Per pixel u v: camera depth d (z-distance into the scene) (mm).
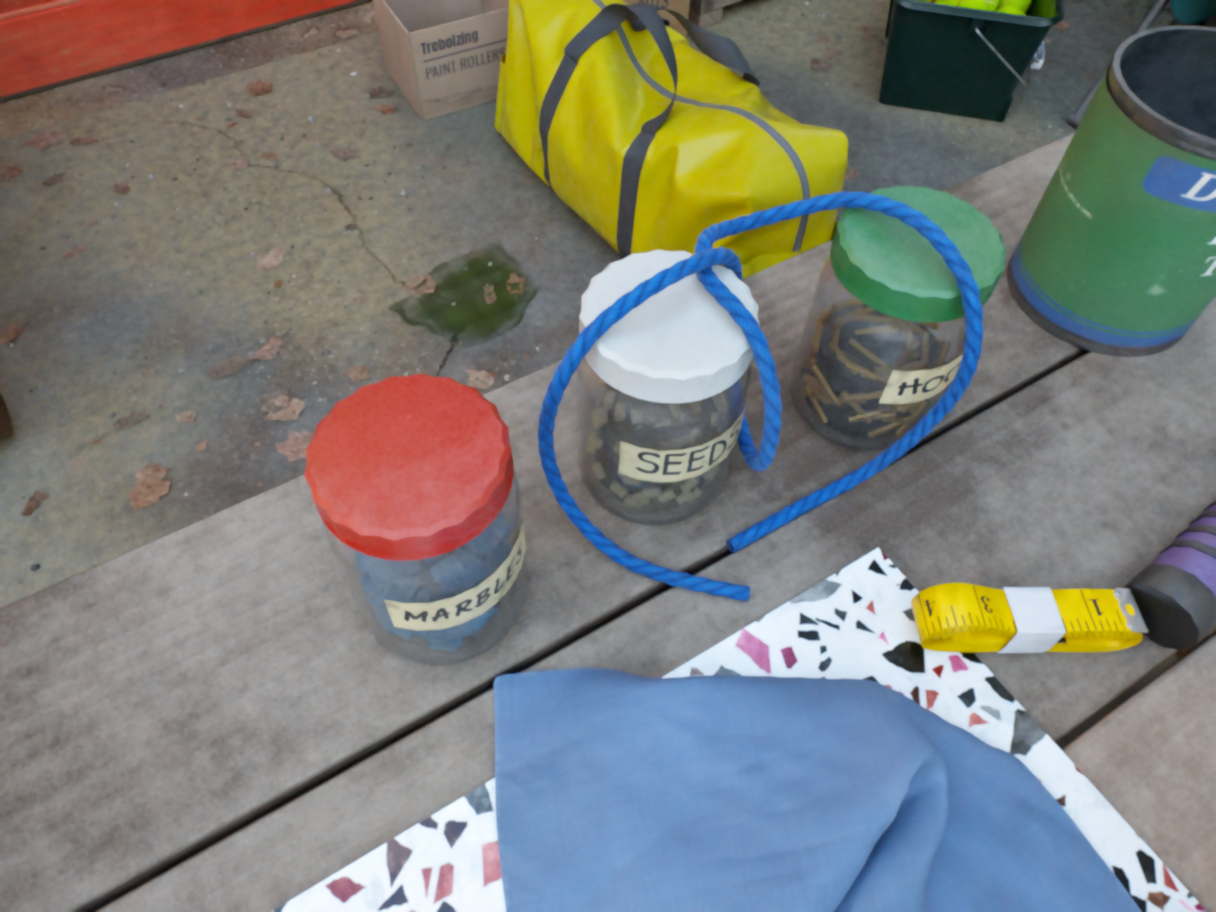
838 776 337
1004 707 382
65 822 350
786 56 2139
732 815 335
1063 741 1182
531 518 435
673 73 1468
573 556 424
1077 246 474
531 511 438
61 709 376
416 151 1897
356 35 2156
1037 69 2125
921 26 1857
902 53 1917
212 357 1549
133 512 1363
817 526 436
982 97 1958
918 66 1932
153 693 381
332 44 2128
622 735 356
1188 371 499
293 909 331
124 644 394
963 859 343
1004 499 447
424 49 1836
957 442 467
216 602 406
